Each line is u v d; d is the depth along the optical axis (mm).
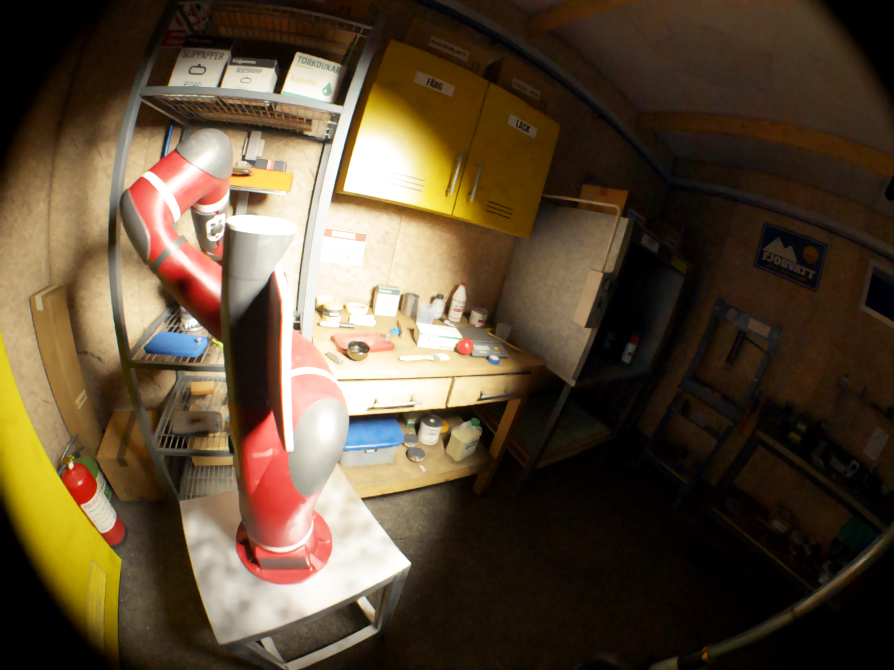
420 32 751
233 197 911
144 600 380
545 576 1130
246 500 341
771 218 1487
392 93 814
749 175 1588
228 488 1081
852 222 853
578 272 1319
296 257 1153
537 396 2289
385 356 992
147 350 596
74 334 624
